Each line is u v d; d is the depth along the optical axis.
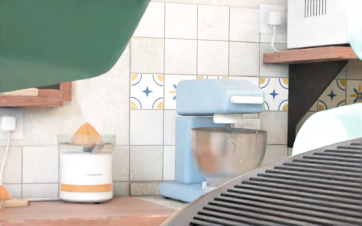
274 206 0.157
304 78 2.741
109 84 2.609
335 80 2.900
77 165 2.392
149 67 2.648
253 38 2.778
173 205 2.400
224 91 2.316
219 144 2.327
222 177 2.357
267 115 2.808
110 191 2.442
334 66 2.591
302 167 0.174
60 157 2.436
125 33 0.127
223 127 2.513
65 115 2.561
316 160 0.175
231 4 2.752
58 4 0.116
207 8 2.714
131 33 0.128
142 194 2.643
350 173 0.162
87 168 2.393
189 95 2.499
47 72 0.128
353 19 0.923
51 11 0.116
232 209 0.164
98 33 0.123
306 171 0.172
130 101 2.629
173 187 2.486
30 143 2.524
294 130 2.801
